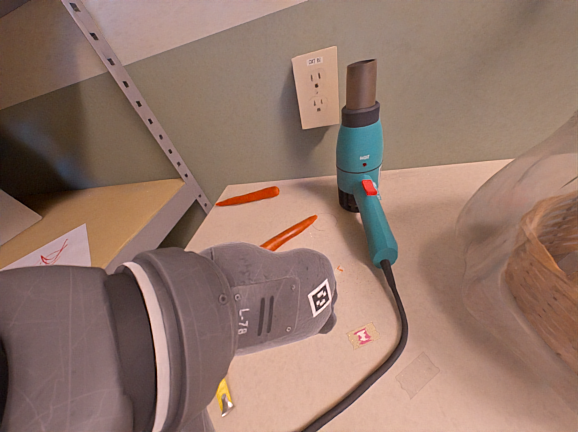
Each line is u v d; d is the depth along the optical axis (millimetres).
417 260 277
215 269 83
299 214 407
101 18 351
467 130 372
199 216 712
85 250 397
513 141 371
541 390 168
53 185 738
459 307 225
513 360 184
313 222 371
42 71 438
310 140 440
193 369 56
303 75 321
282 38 326
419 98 350
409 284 256
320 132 423
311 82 325
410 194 378
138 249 408
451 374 187
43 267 60
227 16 319
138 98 421
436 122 372
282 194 476
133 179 635
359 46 316
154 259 69
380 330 225
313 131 425
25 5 357
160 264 67
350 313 246
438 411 172
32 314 51
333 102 341
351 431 174
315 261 117
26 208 547
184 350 55
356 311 246
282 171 511
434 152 411
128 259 388
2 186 807
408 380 190
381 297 252
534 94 319
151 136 507
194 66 378
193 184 570
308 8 297
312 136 433
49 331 50
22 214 539
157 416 53
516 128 356
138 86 423
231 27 328
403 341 208
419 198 365
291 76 361
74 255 393
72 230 475
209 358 60
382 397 185
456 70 316
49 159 639
